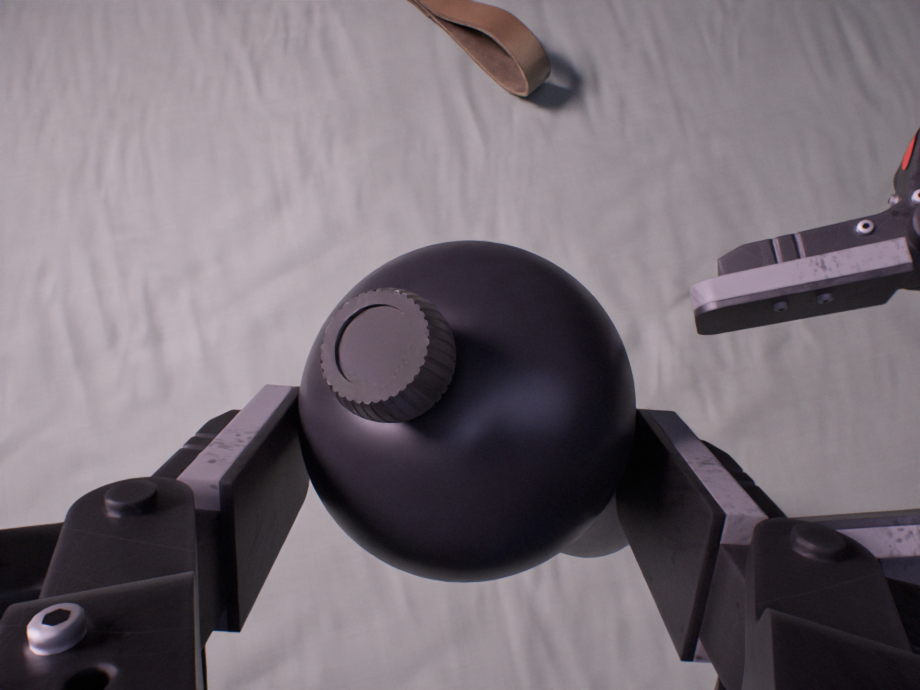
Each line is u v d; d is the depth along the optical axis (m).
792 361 0.354
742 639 0.066
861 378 0.352
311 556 0.333
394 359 0.070
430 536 0.081
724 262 0.125
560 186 0.376
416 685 0.319
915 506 0.337
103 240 0.370
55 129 0.385
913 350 0.355
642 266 0.366
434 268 0.089
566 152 0.381
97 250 0.369
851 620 0.054
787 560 0.062
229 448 0.080
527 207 0.373
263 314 0.360
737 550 0.072
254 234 0.370
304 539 0.334
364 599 0.328
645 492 0.096
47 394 0.351
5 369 0.354
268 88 0.390
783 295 0.116
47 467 0.343
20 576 0.059
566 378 0.080
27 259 0.368
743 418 0.347
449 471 0.078
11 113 0.387
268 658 0.322
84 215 0.373
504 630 0.325
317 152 0.381
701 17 0.400
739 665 0.067
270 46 0.397
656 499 0.091
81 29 0.400
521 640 0.324
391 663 0.322
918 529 0.100
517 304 0.083
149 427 0.347
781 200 0.374
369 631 0.325
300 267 0.366
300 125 0.385
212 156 0.381
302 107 0.388
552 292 0.086
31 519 0.337
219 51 0.396
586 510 0.084
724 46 0.396
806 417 0.347
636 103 0.388
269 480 0.087
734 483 0.079
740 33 0.398
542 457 0.078
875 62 0.393
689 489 0.079
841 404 0.349
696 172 0.378
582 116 0.386
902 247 0.109
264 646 0.323
